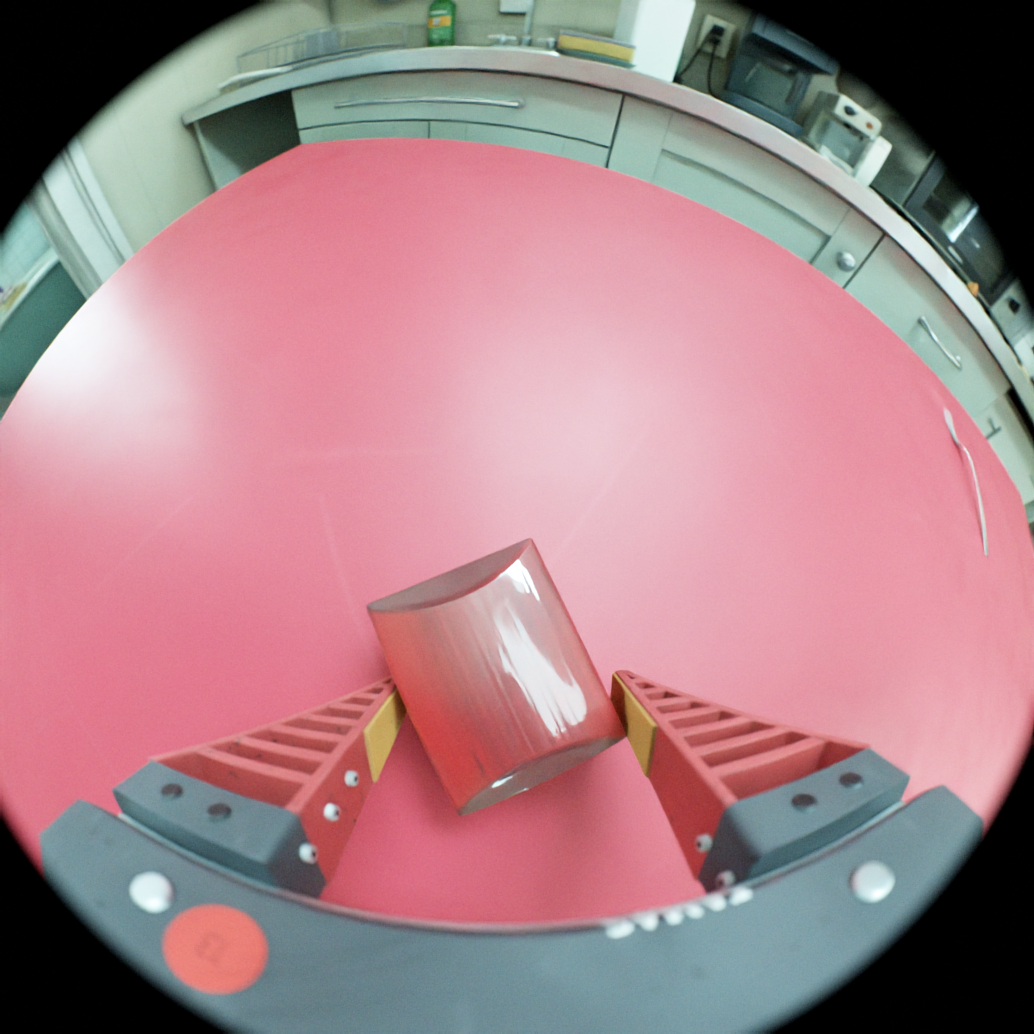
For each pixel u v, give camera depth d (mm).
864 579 150
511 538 144
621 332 191
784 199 316
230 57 258
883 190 277
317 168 285
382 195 246
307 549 136
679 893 96
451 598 98
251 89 286
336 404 160
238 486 143
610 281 210
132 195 357
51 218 201
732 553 149
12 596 104
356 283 193
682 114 276
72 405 154
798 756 50
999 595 159
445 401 164
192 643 118
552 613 101
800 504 162
